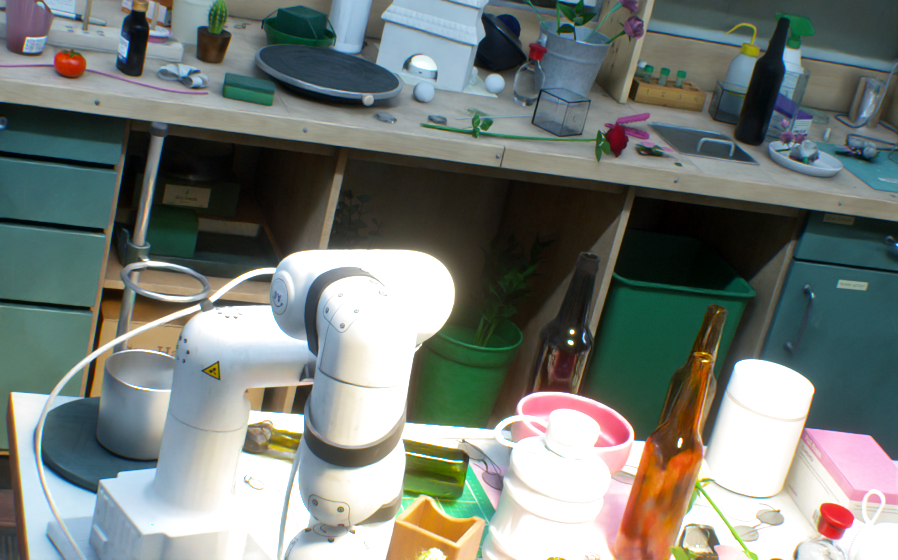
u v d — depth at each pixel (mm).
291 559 1474
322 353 1426
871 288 3812
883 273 3804
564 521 1846
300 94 3373
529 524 1856
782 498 2253
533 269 3739
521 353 3996
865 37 4269
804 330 3811
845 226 3723
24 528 1777
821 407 3915
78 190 3221
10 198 3191
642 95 3933
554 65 3729
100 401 1937
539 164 3398
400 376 1424
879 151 4039
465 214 4171
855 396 3929
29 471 1879
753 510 2201
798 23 4038
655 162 3513
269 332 1654
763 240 3837
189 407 1651
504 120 3539
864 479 2146
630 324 3724
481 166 3452
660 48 4118
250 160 3962
